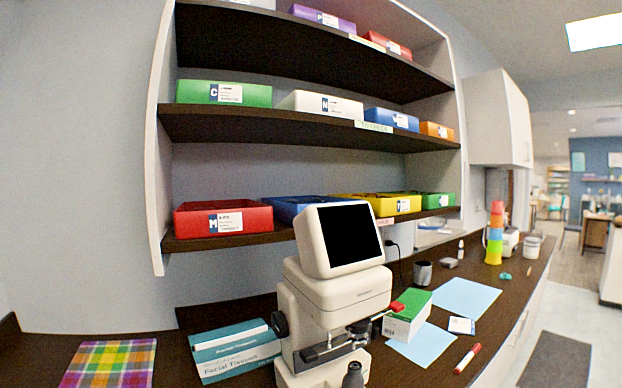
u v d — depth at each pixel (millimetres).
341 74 718
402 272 1054
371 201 609
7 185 325
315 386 350
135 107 529
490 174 1508
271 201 609
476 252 1238
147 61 527
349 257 309
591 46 905
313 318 304
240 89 402
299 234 341
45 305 389
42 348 312
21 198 357
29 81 330
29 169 369
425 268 868
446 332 564
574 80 1498
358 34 799
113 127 503
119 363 393
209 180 652
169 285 603
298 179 789
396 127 600
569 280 1867
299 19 436
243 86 404
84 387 272
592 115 2304
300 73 710
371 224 348
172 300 607
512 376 959
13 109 312
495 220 1013
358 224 337
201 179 641
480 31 1439
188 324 612
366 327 300
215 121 421
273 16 408
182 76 586
